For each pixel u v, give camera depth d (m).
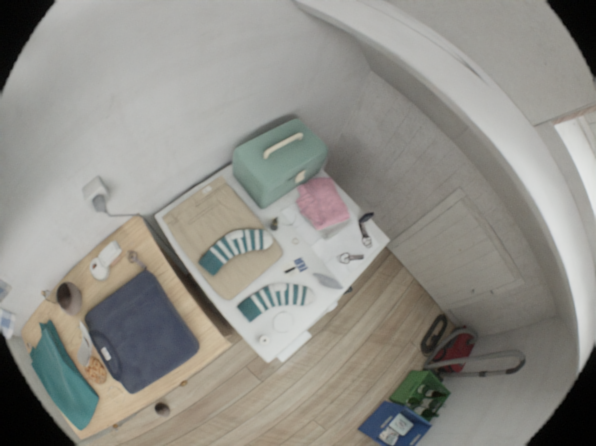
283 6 0.484
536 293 0.914
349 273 0.803
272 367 1.326
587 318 0.200
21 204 0.255
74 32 0.165
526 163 0.319
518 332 1.071
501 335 1.239
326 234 0.838
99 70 0.284
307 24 0.598
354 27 0.420
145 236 0.675
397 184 1.478
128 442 0.723
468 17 0.218
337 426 1.188
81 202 0.461
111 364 0.431
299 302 0.716
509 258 1.025
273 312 0.699
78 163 0.386
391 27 0.388
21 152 0.203
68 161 0.354
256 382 1.259
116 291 0.536
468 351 1.382
